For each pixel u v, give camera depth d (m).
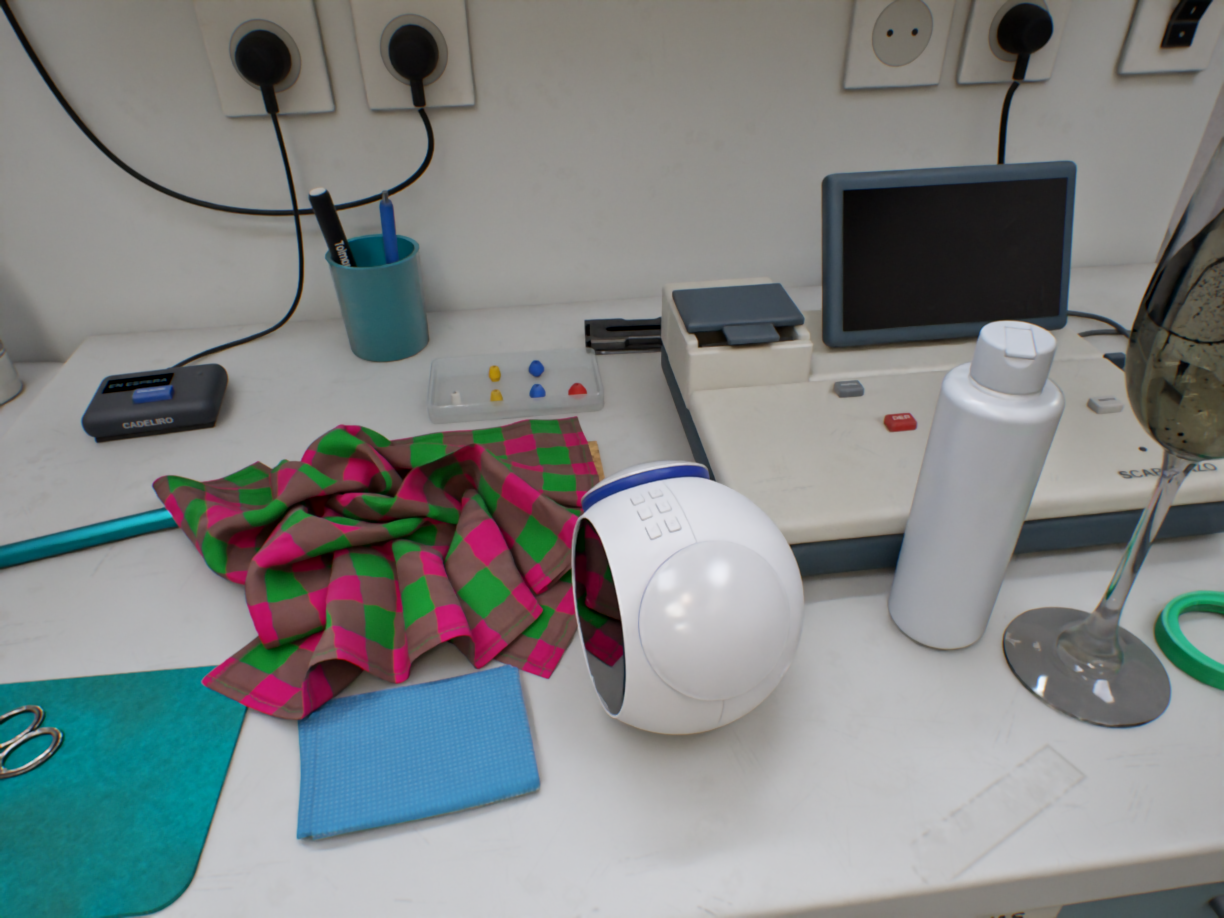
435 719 0.382
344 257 0.640
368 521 0.492
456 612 0.405
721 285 0.609
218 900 0.325
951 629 0.409
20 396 0.684
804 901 0.322
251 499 0.524
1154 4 0.679
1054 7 0.670
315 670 0.386
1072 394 0.534
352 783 0.356
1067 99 0.724
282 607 0.421
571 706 0.398
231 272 0.716
